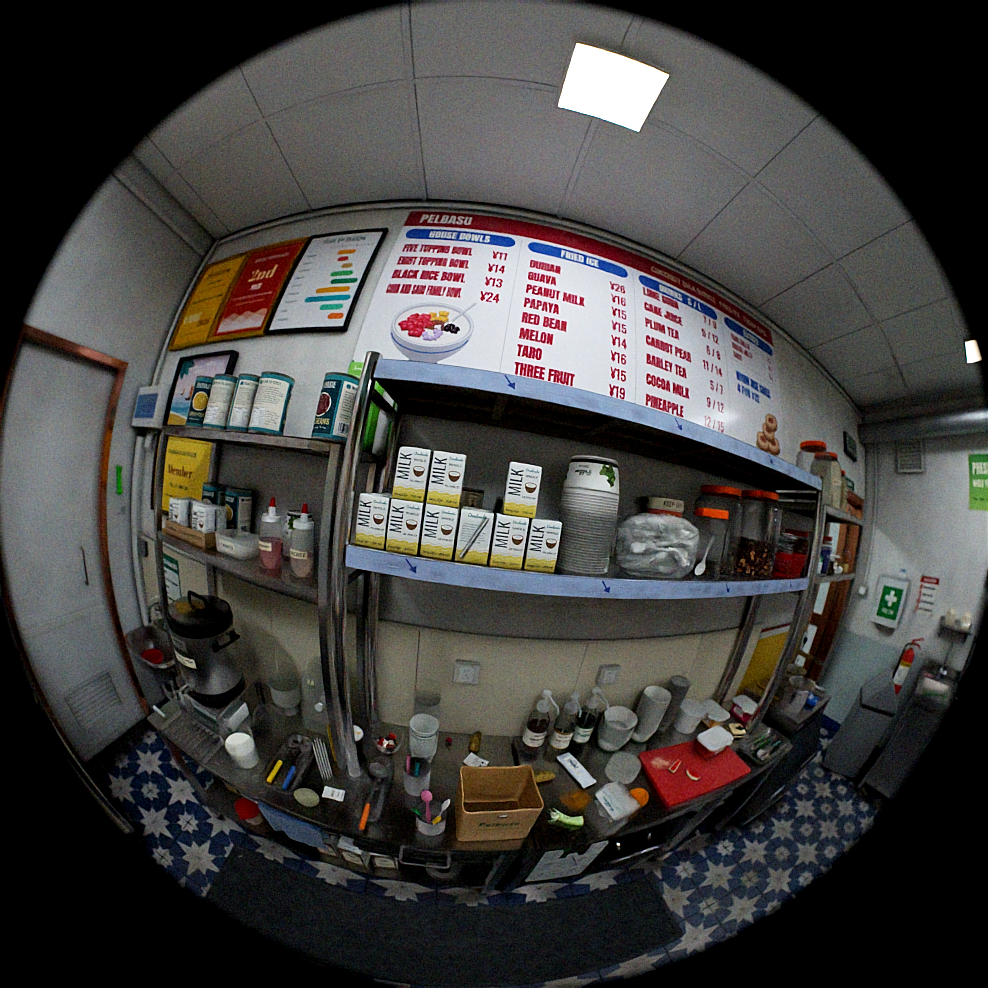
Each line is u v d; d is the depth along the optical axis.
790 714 0.649
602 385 0.905
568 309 0.891
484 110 0.373
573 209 0.820
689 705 0.894
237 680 0.590
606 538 0.639
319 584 0.559
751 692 0.942
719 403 0.952
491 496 0.889
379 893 0.315
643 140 0.382
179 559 0.771
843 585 1.224
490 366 0.872
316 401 0.834
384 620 0.857
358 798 0.464
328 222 0.803
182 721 0.386
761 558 0.702
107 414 0.480
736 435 0.963
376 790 0.525
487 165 0.640
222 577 0.798
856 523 0.744
